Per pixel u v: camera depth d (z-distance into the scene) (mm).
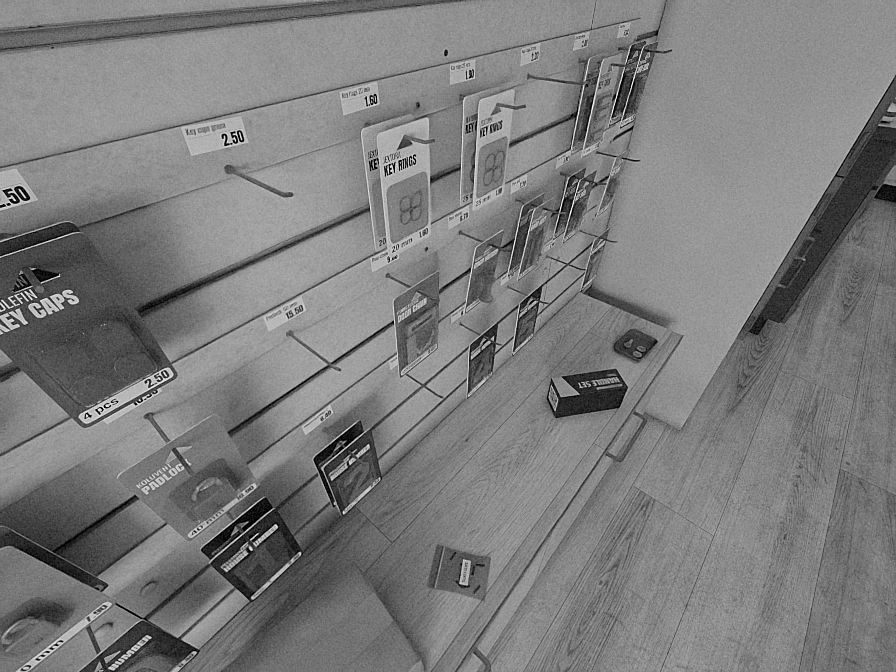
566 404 942
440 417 960
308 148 428
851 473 1349
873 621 1051
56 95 281
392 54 459
